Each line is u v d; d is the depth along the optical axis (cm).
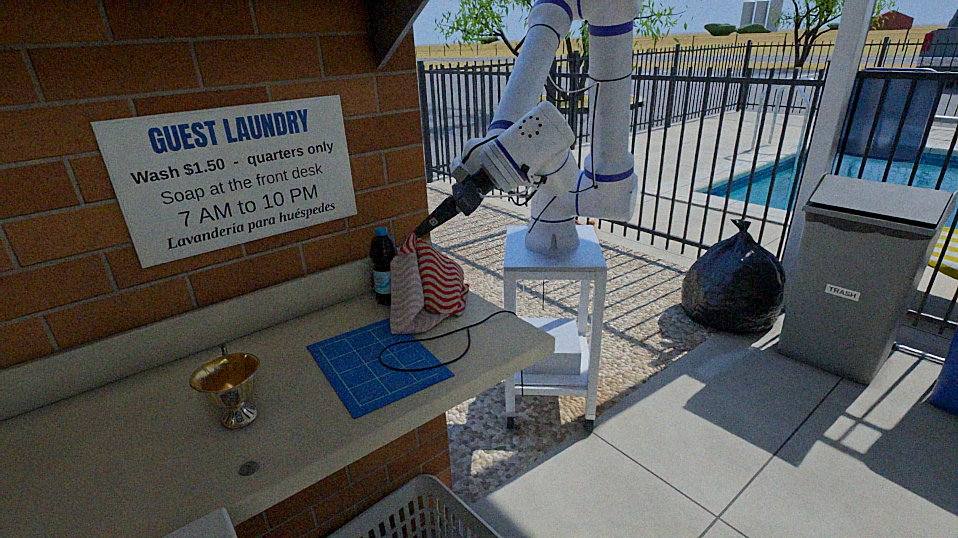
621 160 150.8
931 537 145.0
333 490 124.3
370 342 91.3
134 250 80.8
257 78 84.2
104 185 75.6
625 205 155.8
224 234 88.5
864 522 150.8
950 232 216.3
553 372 190.3
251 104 84.6
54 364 77.4
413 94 103.5
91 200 75.1
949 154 209.0
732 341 243.6
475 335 92.3
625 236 360.5
